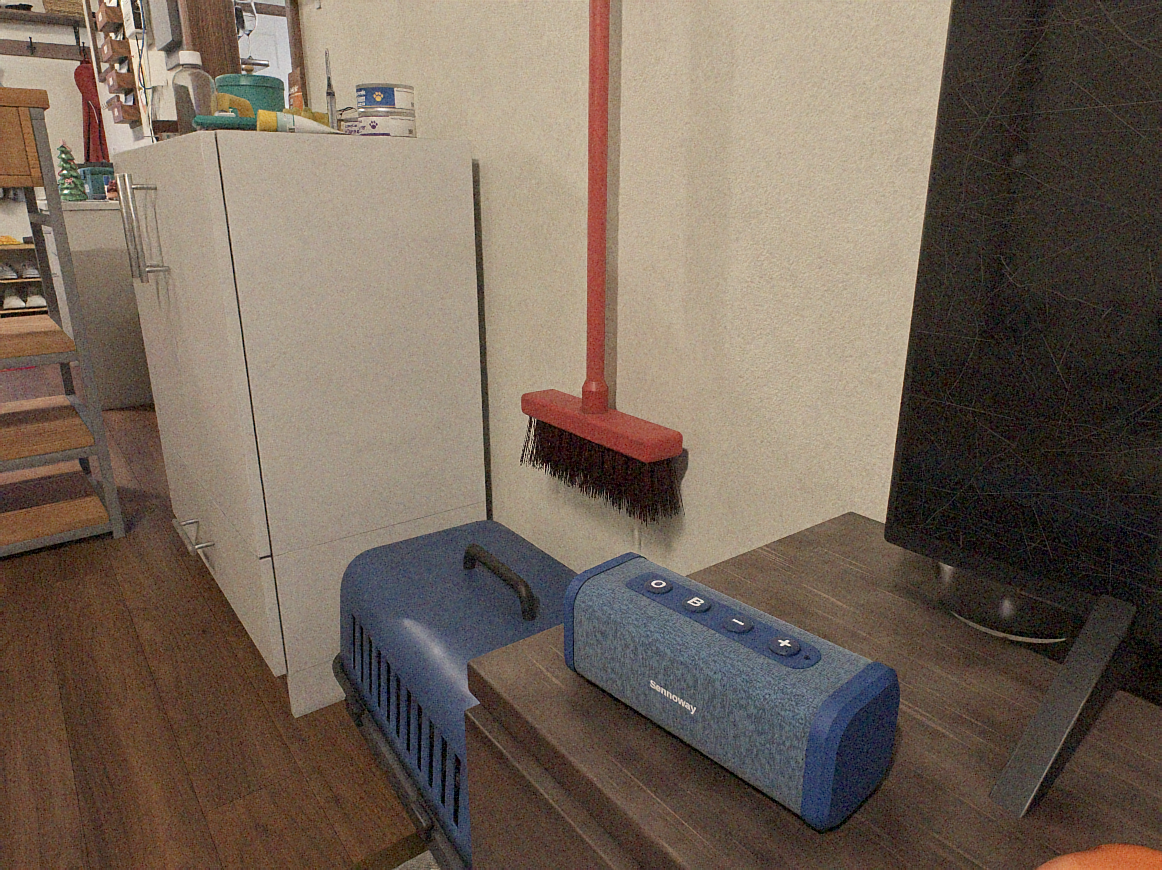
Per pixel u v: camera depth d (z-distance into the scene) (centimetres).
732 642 39.4
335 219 107.0
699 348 89.1
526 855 45.7
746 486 87.1
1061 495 42.5
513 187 113.9
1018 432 43.7
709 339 87.6
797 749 35.2
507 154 113.6
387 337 115.6
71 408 199.7
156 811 103.4
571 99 99.5
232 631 145.7
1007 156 41.6
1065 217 39.9
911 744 42.3
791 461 81.3
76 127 524.2
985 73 41.7
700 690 39.1
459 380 124.7
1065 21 38.3
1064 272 40.4
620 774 40.2
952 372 46.2
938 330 46.4
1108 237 38.5
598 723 44.0
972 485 46.4
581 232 102.9
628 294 97.5
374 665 99.2
